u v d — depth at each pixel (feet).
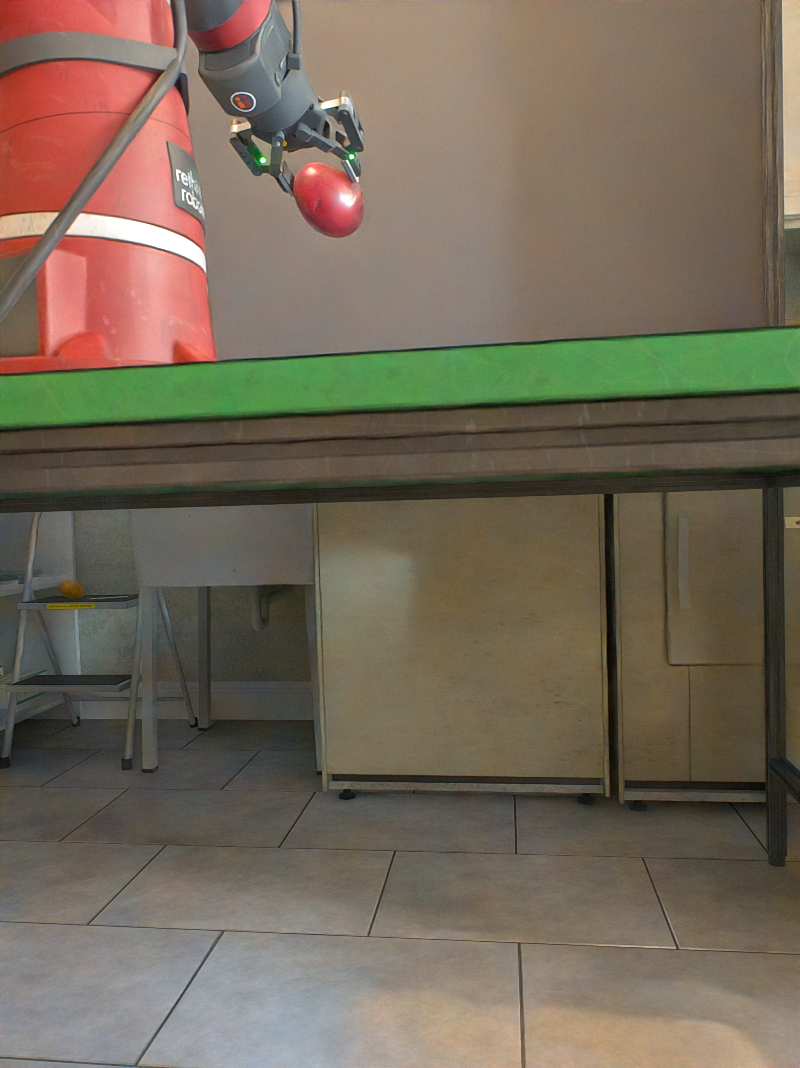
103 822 6.127
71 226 1.379
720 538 5.731
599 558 5.992
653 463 1.113
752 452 1.093
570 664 6.053
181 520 7.032
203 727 8.601
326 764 6.349
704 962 4.040
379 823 5.944
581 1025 3.583
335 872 5.165
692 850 5.327
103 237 1.399
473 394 1.113
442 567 6.146
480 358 1.109
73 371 1.205
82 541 9.234
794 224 7.141
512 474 1.208
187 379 1.175
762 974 3.923
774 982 3.856
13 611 9.304
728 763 5.890
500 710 6.138
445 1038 3.524
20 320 1.336
